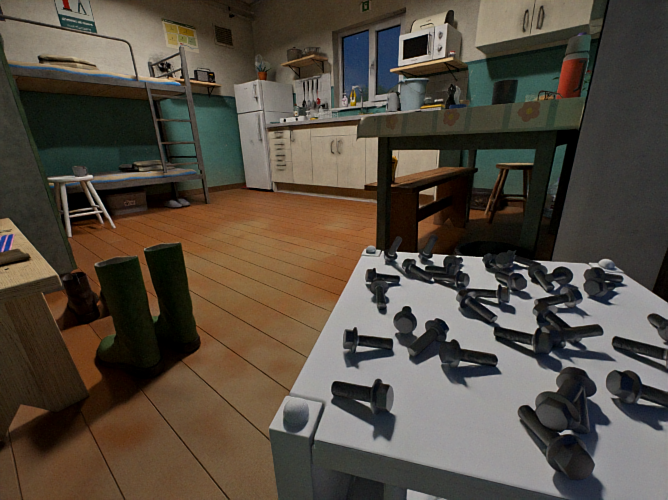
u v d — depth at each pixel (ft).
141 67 11.692
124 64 11.271
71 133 10.499
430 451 0.703
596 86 2.030
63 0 9.745
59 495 1.973
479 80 9.413
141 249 6.748
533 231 3.417
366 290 1.473
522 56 8.589
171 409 2.596
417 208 5.128
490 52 8.941
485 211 8.798
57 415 2.572
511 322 1.183
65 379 2.597
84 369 3.103
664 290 2.082
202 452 2.222
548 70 8.316
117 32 10.942
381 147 4.336
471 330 1.141
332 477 1.304
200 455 2.201
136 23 11.315
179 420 2.489
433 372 0.941
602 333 0.997
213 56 13.687
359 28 11.756
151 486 2.010
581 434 0.731
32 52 9.448
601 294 1.322
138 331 2.791
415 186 4.730
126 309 2.679
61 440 2.348
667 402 0.772
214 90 14.009
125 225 8.925
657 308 1.246
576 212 2.282
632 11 1.844
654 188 1.988
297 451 0.766
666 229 2.005
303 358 3.163
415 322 1.116
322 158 11.820
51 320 2.451
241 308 4.172
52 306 4.386
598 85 2.023
